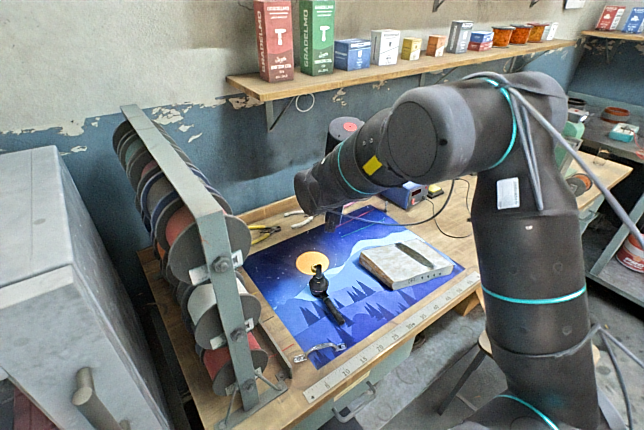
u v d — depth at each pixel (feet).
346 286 2.968
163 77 2.562
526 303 1.134
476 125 0.988
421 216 3.879
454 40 3.824
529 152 1.047
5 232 1.473
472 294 4.973
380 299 2.853
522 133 1.024
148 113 2.622
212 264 1.350
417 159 1.086
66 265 1.338
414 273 2.936
